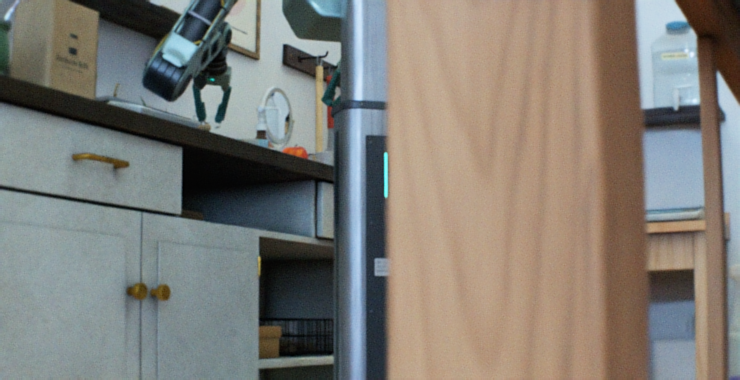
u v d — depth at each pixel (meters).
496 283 0.404
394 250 0.424
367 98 2.091
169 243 2.129
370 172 2.057
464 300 0.409
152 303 2.072
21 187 1.760
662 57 3.672
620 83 0.431
